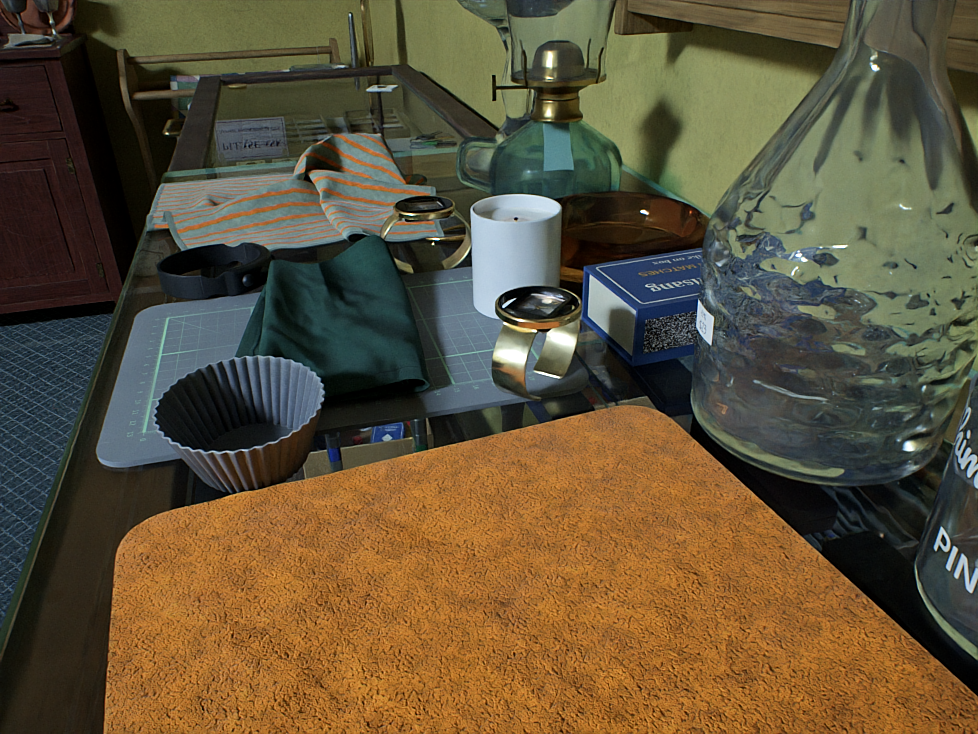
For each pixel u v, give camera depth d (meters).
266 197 0.631
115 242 2.617
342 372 0.388
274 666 0.243
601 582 0.271
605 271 0.438
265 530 0.299
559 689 0.233
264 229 0.614
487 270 0.445
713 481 0.319
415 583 0.273
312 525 0.301
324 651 0.247
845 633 0.249
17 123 2.284
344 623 0.257
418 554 0.285
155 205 0.678
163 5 2.609
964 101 0.399
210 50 2.710
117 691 0.236
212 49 2.710
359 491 0.319
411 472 0.329
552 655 0.244
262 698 0.232
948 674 0.235
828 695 0.229
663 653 0.244
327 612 0.262
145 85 2.626
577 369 0.403
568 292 0.376
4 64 2.208
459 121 1.196
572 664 0.241
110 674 0.241
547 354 0.403
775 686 0.232
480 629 0.254
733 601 0.262
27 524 1.757
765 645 0.246
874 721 0.221
